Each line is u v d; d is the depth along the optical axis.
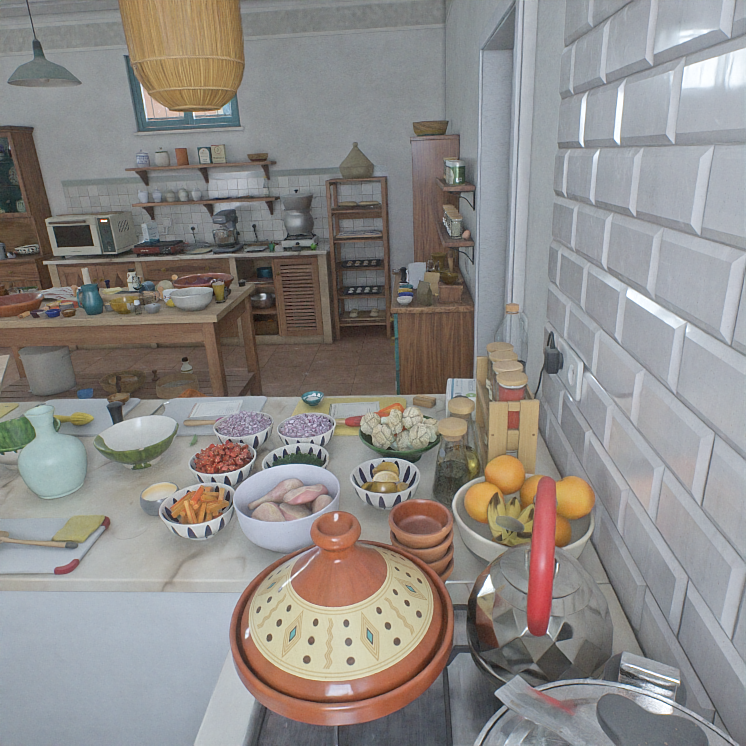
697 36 0.641
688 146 0.680
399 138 5.261
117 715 1.177
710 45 0.626
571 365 1.157
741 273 0.575
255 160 5.228
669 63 0.723
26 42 5.162
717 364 0.614
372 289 5.569
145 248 5.216
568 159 1.182
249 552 1.088
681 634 0.715
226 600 1.049
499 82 2.518
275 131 5.305
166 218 5.646
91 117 5.359
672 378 0.729
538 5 1.568
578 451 1.151
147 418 1.509
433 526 0.983
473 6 2.817
